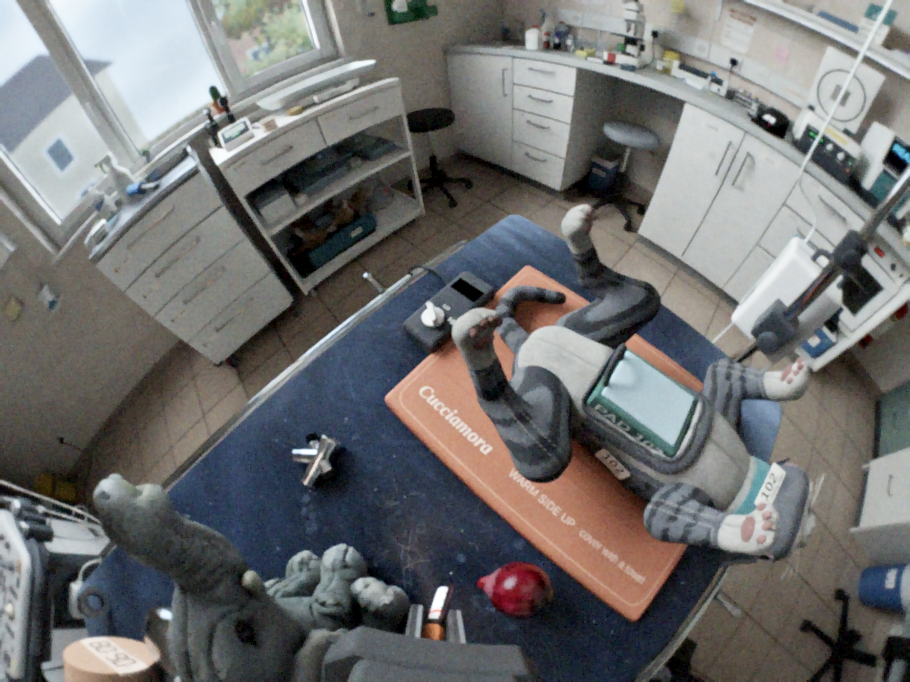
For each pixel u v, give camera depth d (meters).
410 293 0.461
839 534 0.478
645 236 1.371
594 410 0.243
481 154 1.899
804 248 0.261
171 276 0.846
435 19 1.194
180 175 0.677
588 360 0.258
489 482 0.296
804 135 0.450
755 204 0.778
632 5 0.668
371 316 0.447
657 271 1.375
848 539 0.437
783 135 0.533
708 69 0.799
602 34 1.074
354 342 0.426
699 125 0.776
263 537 0.293
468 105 1.639
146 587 0.236
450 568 0.266
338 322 1.425
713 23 0.583
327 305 1.491
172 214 0.729
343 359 0.413
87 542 0.524
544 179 1.659
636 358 0.237
